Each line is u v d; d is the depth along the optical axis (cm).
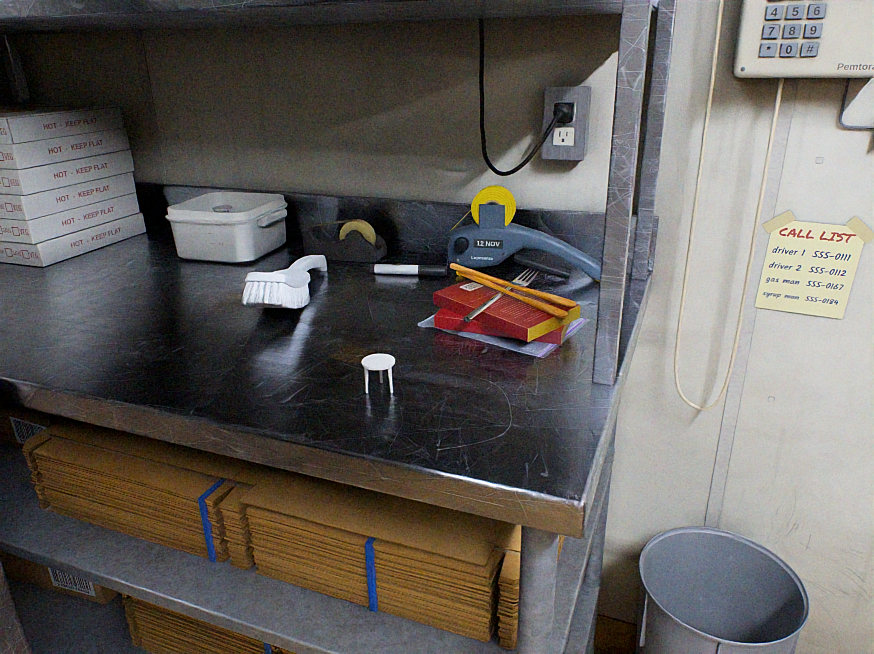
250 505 92.7
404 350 86.6
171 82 137.0
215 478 98.9
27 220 120.1
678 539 125.2
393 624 87.6
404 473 63.0
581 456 63.5
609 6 82.2
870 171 97.7
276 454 68.4
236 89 132.0
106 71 142.0
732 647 101.7
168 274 118.4
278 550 93.0
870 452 112.5
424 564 83.3
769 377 114.1
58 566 100.5
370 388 77.0
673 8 95.0
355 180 129.6
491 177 119.3
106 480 101.7
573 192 114.9
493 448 65.0
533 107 112.1
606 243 70.7
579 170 113.1
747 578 123.4
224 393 76.5
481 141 110.0
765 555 119.5
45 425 121.3
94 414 77.2
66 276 118.3
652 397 123.3
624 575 140.4
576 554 99.1
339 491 94.3
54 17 84.6
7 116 115.2
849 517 117.9
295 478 97.4
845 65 87.1
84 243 131.7
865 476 114.2
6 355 87.3
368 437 67.2
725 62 99.5
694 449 124.0
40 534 105.4
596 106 108.4
